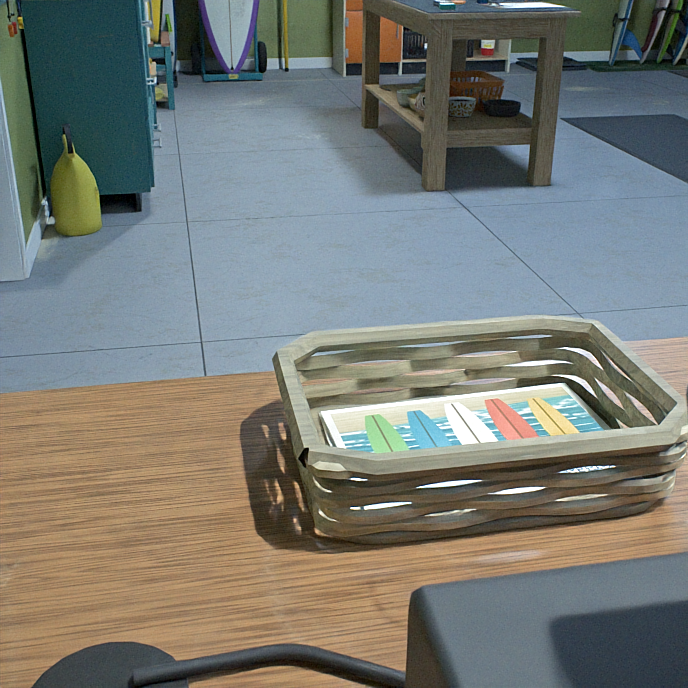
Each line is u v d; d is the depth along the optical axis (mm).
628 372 482
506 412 511
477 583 238
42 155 3827
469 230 3793
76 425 517
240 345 2775
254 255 3504
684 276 3321
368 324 2921
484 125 4428
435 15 3945
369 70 5438
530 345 539
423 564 408
